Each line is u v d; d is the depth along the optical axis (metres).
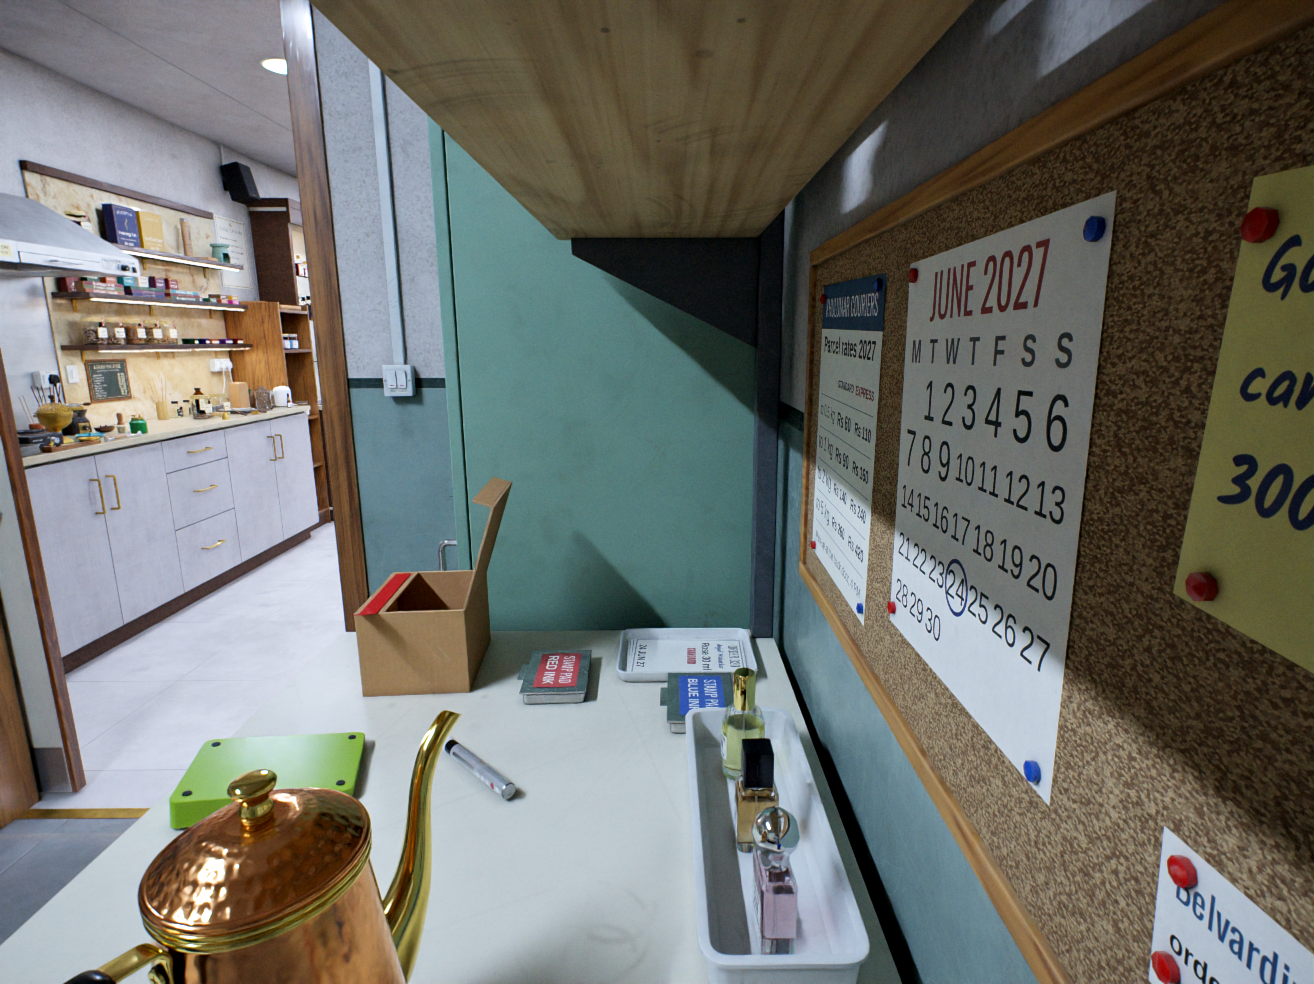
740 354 1.008
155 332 3.749
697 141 0.463
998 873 0.335
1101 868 0.259
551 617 1.088
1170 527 0.223
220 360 4.447
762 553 0.970
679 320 0.997
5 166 3.054
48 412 2.970
